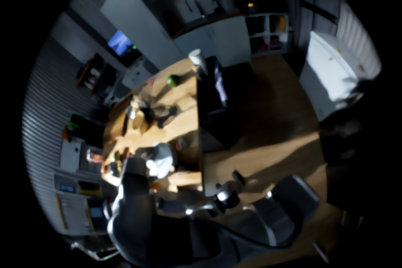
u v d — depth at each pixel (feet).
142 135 1.751
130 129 2.004
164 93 1.915
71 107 3.102
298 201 0.227
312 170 2.440
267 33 3.714
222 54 4.720
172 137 1.462
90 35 2.025
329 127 1.912
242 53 4.640
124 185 0.284
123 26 2.316
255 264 1.438
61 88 2.071
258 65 4.887
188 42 3.958
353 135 0.846
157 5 2.601
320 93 2.381
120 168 1.442
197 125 1.377
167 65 4.993
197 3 2.991
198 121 1.424
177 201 0.383
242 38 3.829
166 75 2.160
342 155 1.249
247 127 4.061
